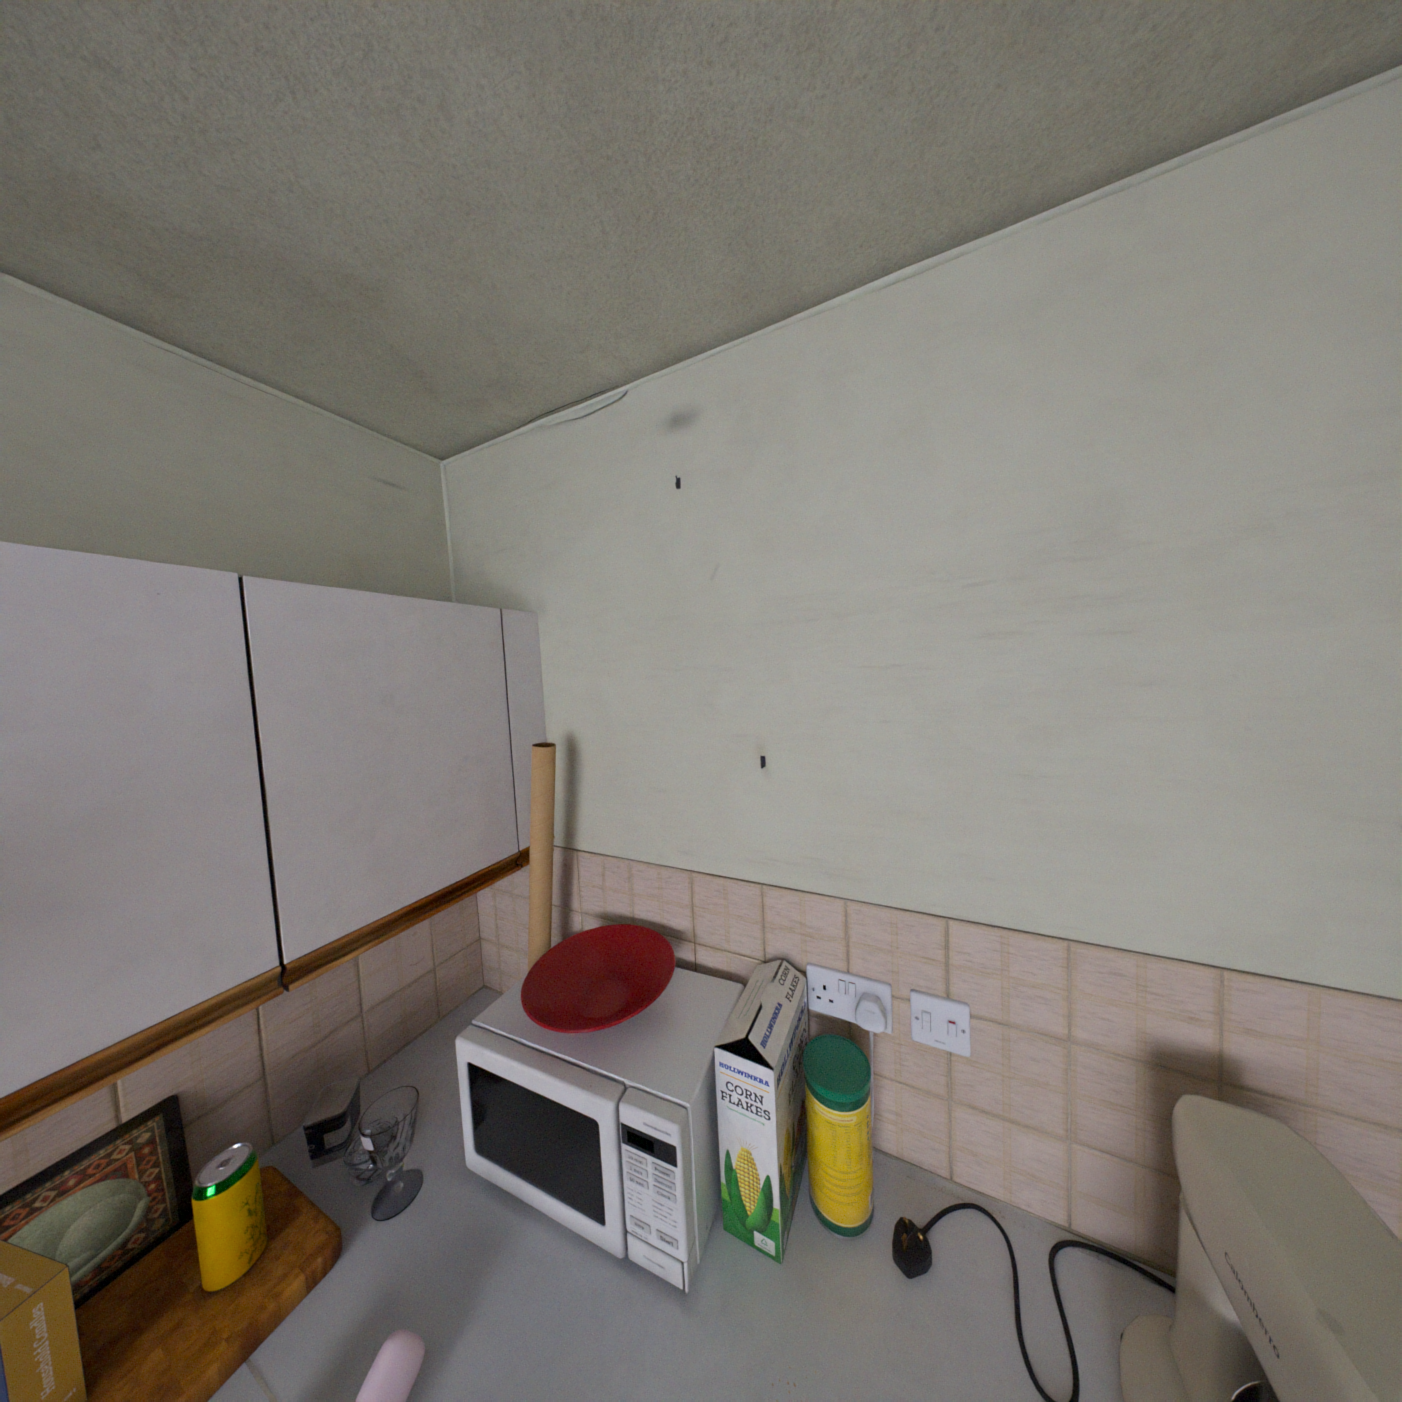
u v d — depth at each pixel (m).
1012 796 0.633
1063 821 0.608
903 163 0.503
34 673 0.435
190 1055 0.716
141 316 0.656
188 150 0.459
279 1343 0.561
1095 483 0.568
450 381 0.829
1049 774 0.611
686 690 0.860
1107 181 0.532
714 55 0.407
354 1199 0.715
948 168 0.510
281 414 0.841
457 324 0.698
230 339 0.707
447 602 0.823
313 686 0.637
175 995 0.513
